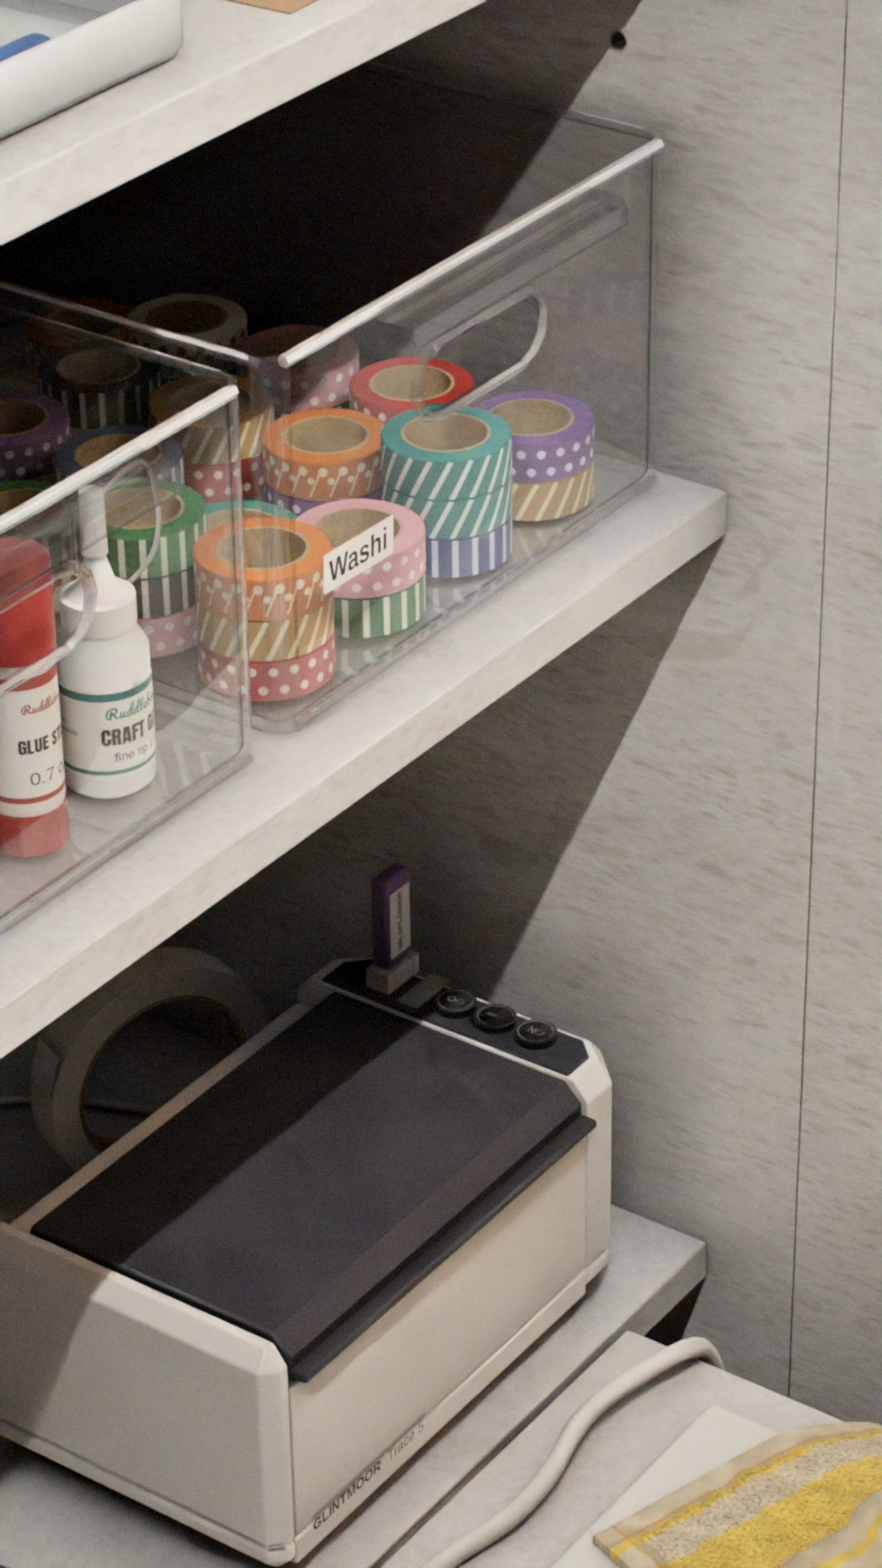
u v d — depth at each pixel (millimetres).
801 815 1468
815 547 1409
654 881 1526
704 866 1508
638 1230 1602
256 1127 1478
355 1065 1512
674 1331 1630
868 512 1388
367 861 1616
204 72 1113
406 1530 1450
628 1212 1613
